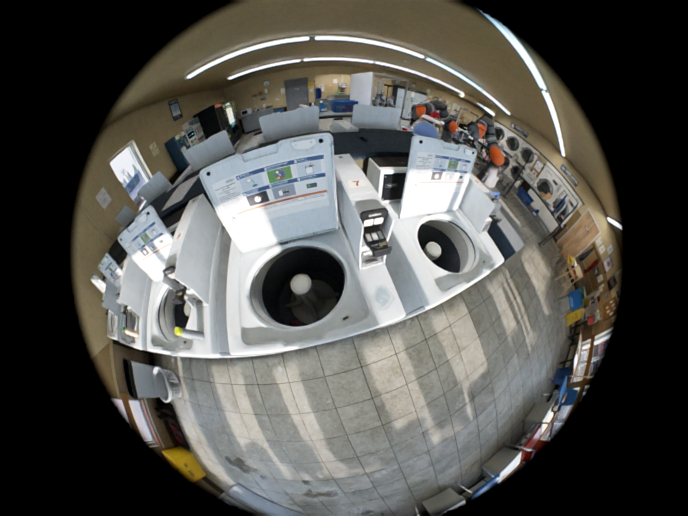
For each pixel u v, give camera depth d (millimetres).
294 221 587
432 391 937
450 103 5353
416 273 573
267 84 3428
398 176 665
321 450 618
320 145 406
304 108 809
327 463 517
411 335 1246
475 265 610
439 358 1108
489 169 1106
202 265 487
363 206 461
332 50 1643
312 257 995
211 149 772
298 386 987
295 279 711
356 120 1024
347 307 517
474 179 653
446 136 1532
